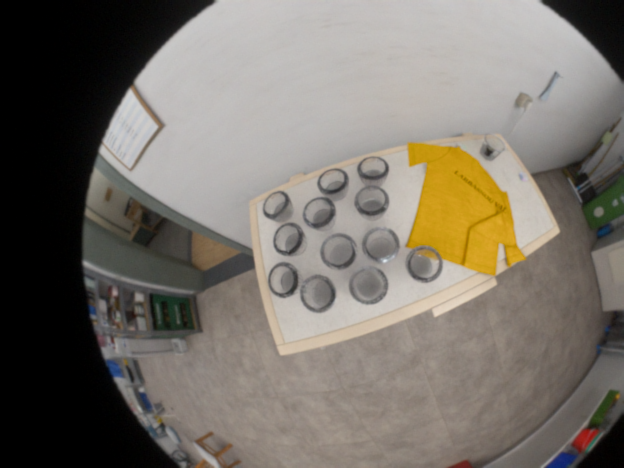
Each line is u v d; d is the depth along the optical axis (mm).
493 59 300
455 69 363
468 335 1200
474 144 610
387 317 453
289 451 848
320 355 1173
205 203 505
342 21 171
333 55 265
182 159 288
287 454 828
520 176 566
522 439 747
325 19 154
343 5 123
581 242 1385
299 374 1124
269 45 168
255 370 1107
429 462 832
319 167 660
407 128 610
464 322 1228
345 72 326
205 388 968
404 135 644
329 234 511
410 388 1102
